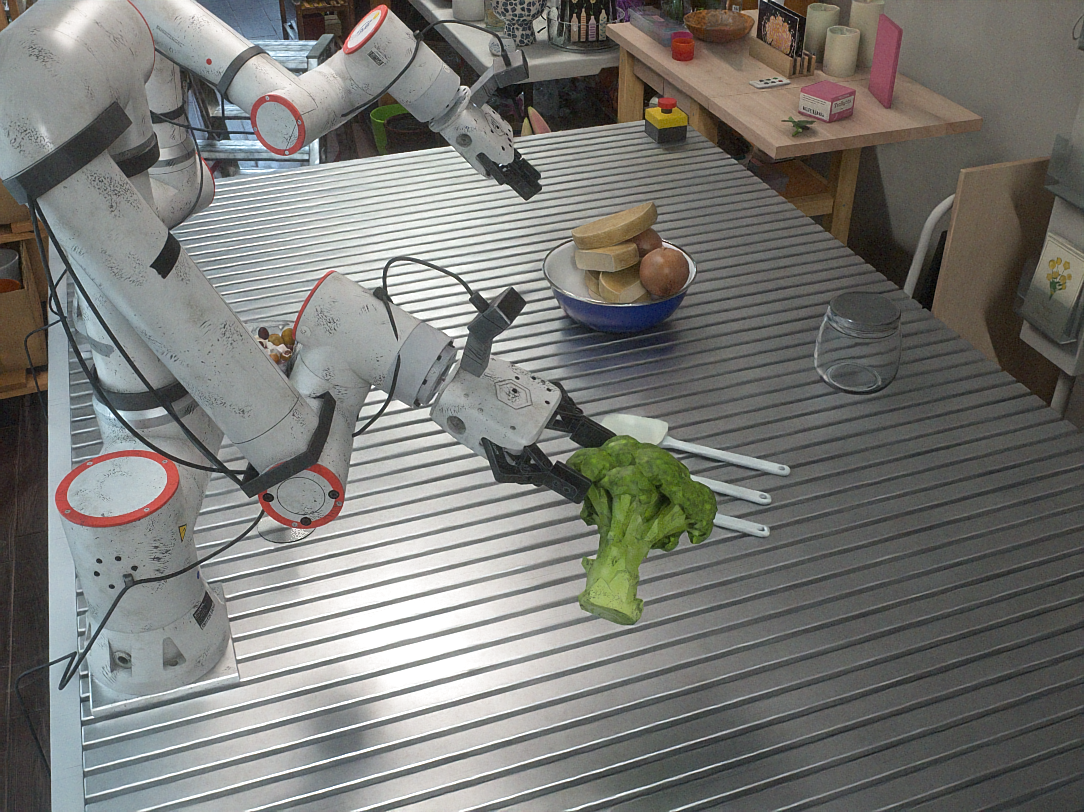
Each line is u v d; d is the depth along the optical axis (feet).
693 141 7.969
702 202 7.126
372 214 7.004
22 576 8.193
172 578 3.680
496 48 10.183
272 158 10.213
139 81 3.344
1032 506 4.661
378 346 3.574
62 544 4.511
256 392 3.323
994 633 4.074
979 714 3.793
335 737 3.746
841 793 3.545
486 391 3.591
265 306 6.080
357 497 4.764
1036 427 5.121
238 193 7.281
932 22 9.243
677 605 4.206
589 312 5.634
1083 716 3.754
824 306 6.038
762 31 8.905
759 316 5.987
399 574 4.351
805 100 7.916
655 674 3.960
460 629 4.140
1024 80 8.387
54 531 4.576
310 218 6.964
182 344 3.191
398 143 13.383
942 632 4.081
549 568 4.375
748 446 5.015
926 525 4.572
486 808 3.508
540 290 6.224
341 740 3.700
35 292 9.961
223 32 4.715
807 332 5.817
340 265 6.463
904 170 9.994
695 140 7.984
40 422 9.792
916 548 4.455
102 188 2.976
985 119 8.875
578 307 5.654
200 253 6.600
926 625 4.110
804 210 9.473
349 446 3.646
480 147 5.017
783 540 4.500
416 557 4.468
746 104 8.150
